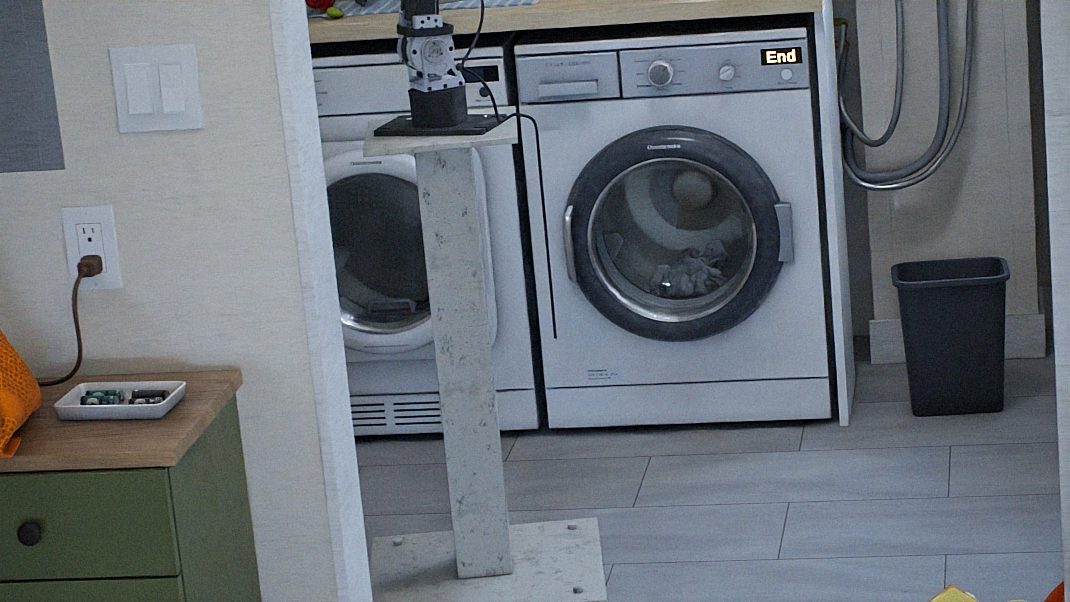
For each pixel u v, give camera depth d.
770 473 5.619
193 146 3.686
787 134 5.701
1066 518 3.576
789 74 5.657
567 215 5.745
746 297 5.762
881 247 6.193
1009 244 6.145
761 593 5.005
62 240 3.753
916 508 5.350
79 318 3.781
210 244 3.721
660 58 5.694
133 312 3.766
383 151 4.870
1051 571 4.979
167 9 3.638
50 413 3.619
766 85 5.675
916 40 6.051
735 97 5.696
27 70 3.688
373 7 5.916
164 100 3.661
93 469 3.455
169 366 3.780
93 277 3.756
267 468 3.799
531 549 5.292
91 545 3.469
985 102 6.065
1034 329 6.176
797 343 5.823
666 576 5.128
